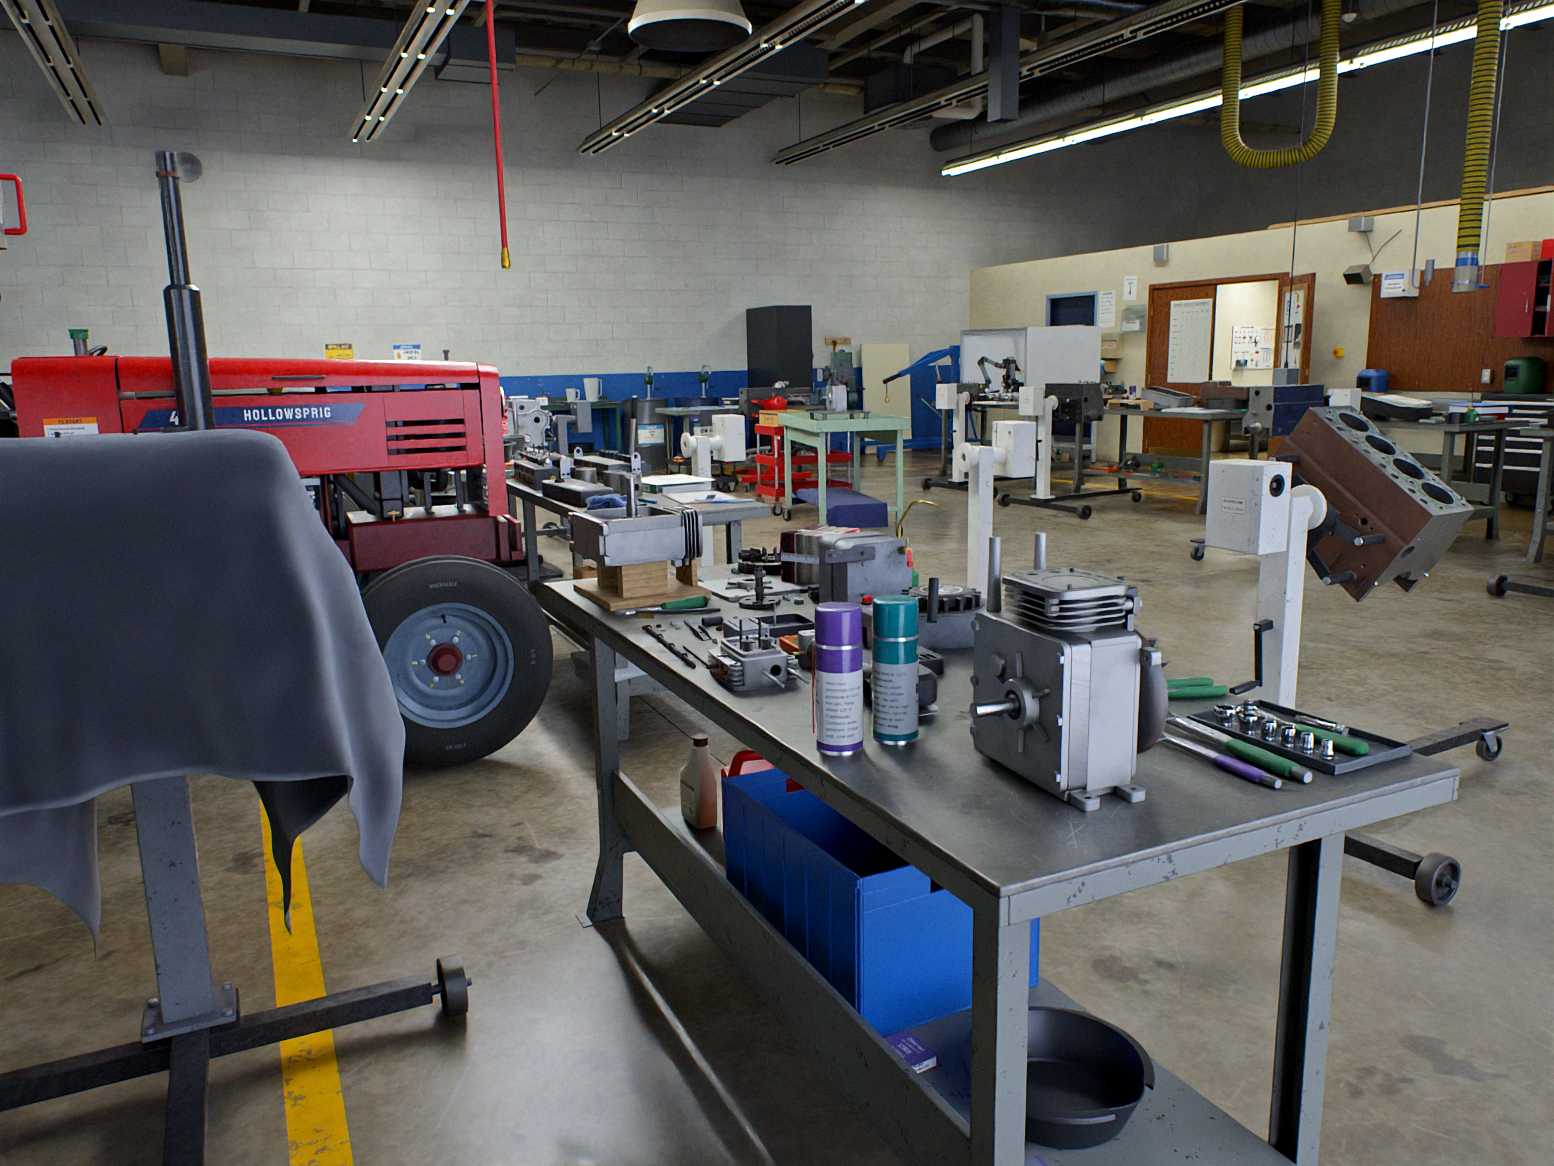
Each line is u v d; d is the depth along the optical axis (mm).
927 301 16205
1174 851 1249
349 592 1867
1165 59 11837
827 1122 2066
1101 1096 1745
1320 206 16064
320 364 3999
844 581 2274
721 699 1797
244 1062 2280
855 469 9585
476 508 4533
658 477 4789
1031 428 4809
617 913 2836
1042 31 11060
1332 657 5068
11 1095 2075
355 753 1885
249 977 2597
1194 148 17831
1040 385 13338
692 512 2570
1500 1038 2273
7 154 11354
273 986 2557
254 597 1701
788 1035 2333
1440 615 5806
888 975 1892
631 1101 2135
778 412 9766
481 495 4617
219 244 12282
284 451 1790
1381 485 3048
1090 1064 1806
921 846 1277
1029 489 11436
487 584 3824
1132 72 12264
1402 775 1422
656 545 2501
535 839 3314
